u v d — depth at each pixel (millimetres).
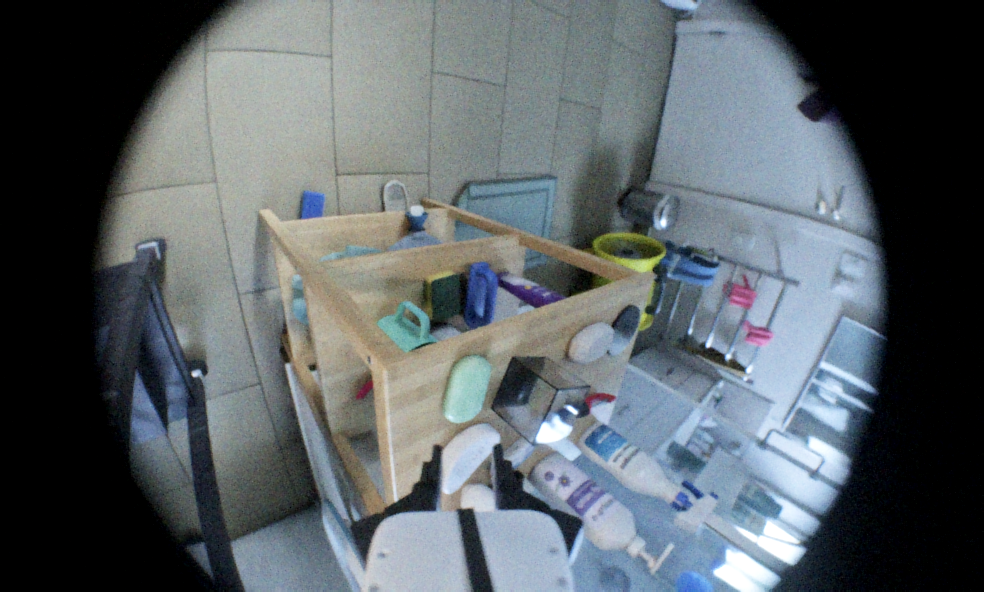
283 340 987
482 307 783
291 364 974
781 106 1426
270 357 1020
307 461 1233
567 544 182
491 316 741
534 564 152
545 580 144
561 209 1637
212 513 511
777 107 1442
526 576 145
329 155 916
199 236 785
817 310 1507
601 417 740
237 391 987
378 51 883
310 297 560
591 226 1854
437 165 1139
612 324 587
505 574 145
